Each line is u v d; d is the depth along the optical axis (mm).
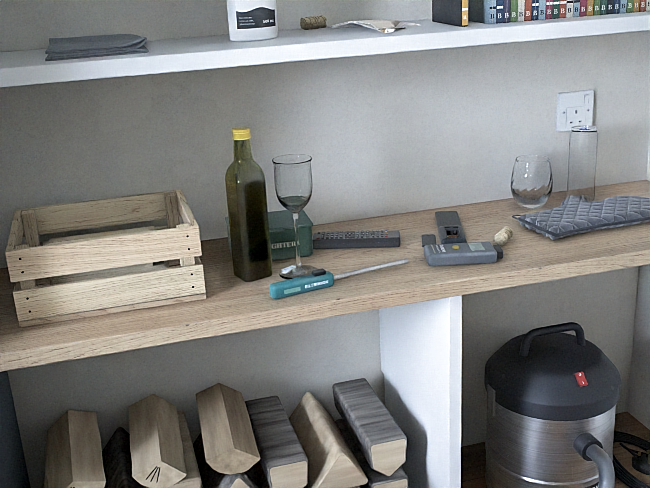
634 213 1640
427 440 1668
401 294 1409
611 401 1702
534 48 1768
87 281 1341
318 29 1588
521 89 1789
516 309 1963
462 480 1918
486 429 1866
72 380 1716
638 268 2024
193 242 1369
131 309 1379
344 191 1750
